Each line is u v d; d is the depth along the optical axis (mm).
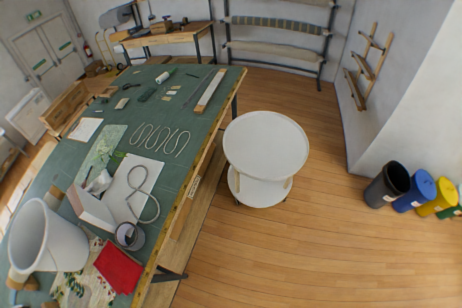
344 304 937
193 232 1271
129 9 2444
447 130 749
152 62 2945
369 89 1324
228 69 1285
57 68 2856
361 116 1531
